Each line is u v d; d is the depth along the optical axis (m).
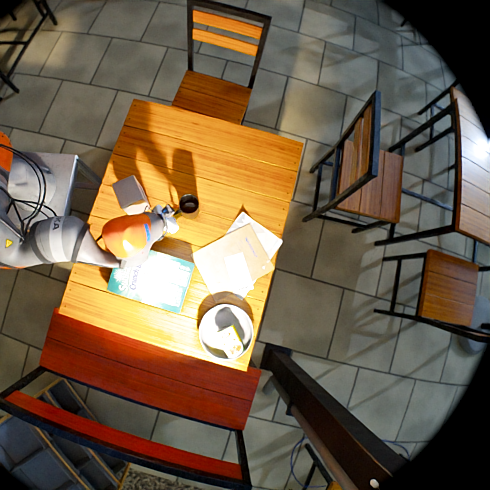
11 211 1.230
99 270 1.061
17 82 1.966
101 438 0.952
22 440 1.141
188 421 1.653
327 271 1.779
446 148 1.906
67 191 1.242
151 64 1.978
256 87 1.953
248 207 1.095
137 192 0.952
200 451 1.627
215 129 1.138
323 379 1.688
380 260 1.789
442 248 1.801
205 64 1.978
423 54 2.034
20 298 1.749
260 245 1.071
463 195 1.109
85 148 1.886
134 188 0.954
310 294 1.760
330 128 1.913
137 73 1.967
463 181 1.118
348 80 1.971
